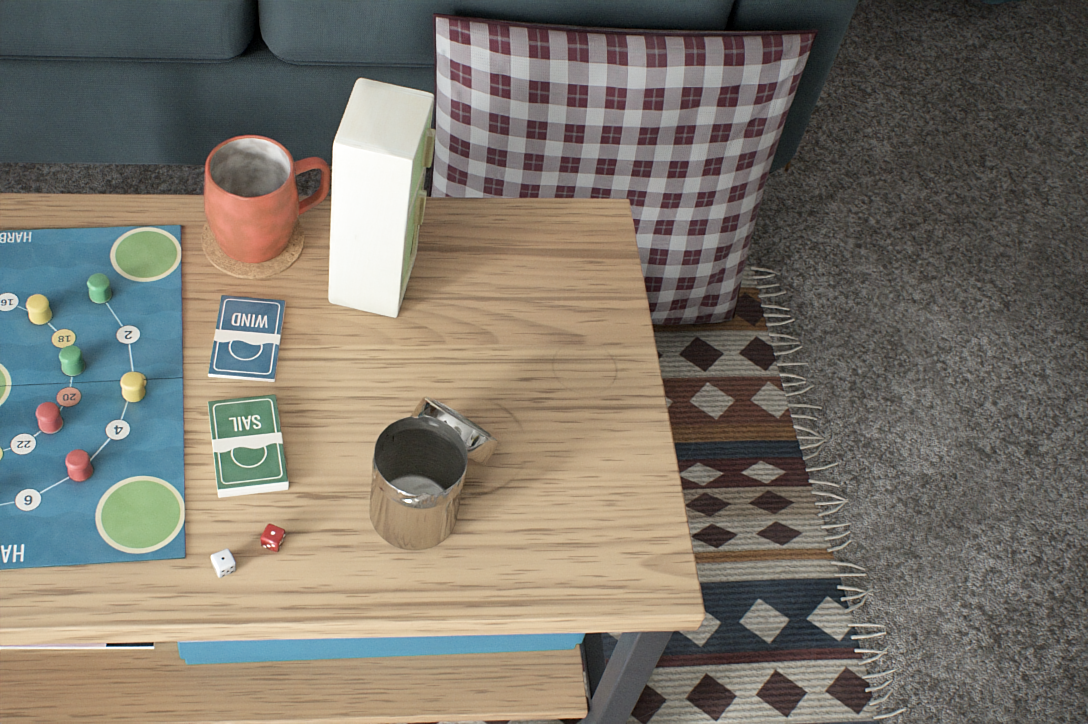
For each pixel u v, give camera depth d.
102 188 1.908
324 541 1.141
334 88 1.685
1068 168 2.080
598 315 1.296
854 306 1.895
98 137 1.729
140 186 1.915
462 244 1.332
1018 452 1.780
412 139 1.116
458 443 1.108
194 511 1.147
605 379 1.256
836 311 1.888
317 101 1.701
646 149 1.591
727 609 1.615
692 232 1.677
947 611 1.642
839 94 2.132
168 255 1.293
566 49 1.549
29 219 1.307
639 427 1.229
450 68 1.562
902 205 2.010
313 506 1.158
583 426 1.225
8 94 1.662
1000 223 2.005
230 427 1.179
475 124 1.582
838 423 1.783
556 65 1.547
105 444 1.173
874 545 1.685
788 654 1.589
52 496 1.141
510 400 1.234
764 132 1.612
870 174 2.040
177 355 1.230
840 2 1.602
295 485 1.168
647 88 1.556
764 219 1.973
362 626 1.106
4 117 1.692
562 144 1.582
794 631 1.606
